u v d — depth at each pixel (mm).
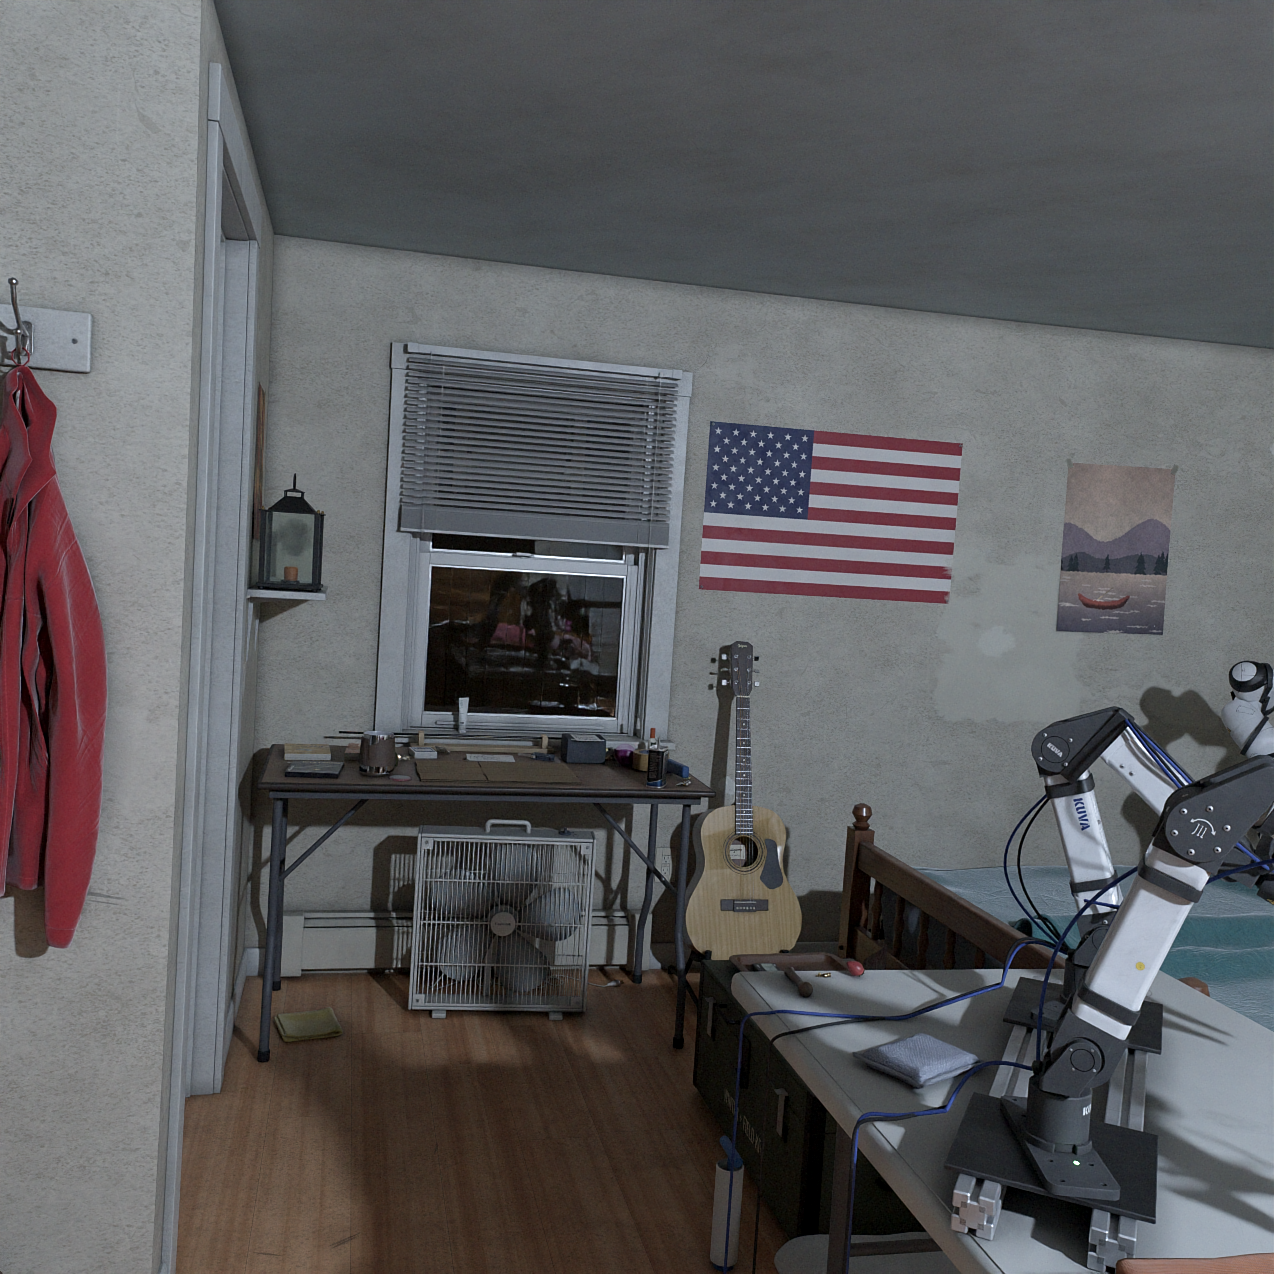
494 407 3878
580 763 3747
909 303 4092
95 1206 2081
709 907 3881
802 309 4109
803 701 4227
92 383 1973
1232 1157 1443
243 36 2249
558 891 3723
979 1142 1327
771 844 3961
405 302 3825
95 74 1938
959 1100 1538
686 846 3554
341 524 3838
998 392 4290
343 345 3795
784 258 3592
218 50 2202
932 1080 1562
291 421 3780
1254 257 3285
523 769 3544
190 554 2093
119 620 2011
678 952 3547
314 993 3764
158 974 2071
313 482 3809
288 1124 2934
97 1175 2077
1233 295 3707
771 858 3954
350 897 3941
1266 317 3988
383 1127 2946
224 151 2253
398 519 3859
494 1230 2541
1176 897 1248
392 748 3349
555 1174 2778
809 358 4129
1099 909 1710
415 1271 2386
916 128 2479
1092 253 3337
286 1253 2420
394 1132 2925
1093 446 4388
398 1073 3243
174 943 2148
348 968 3898
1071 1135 1294
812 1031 1728
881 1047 1627
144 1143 2090
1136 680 4505
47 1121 2053
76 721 1911
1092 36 2024
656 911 4173
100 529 1993
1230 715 3832
